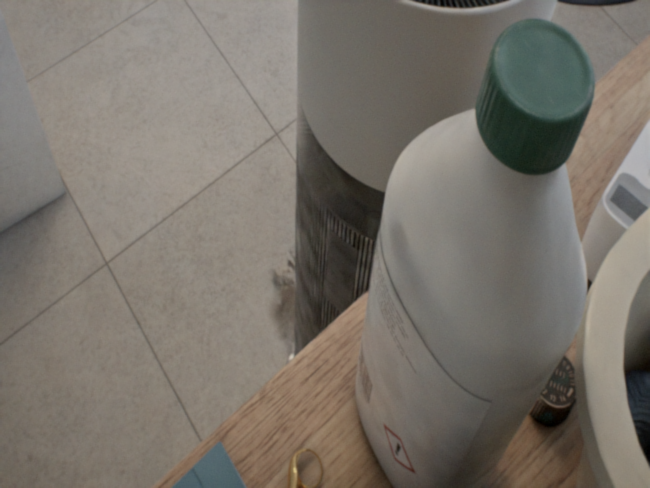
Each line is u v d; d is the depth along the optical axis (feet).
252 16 6.020
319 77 2.160
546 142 0.787
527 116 0.770
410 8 1.767
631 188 1.657
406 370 1.151
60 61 5.720
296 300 3.392
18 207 4.986
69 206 5.175
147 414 4.579
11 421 4.514
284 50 5.885
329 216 2.546
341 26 1.936
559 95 0.782
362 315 1.635
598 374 1.065
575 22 6.187
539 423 1.550
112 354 4.731
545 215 0.878
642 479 1.003
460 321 0.953
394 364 1.191
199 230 5.150
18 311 4.821
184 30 5.917
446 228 0.941
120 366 4.700
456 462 1.200
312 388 1.557
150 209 5.200
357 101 2.070
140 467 4.439
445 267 0.952
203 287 4.966
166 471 4.438
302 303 3.253
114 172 5.314
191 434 4.541
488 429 1.096
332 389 1.559
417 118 2.026
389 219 1.048
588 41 6.104
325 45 2.045
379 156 2.178
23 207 5.015
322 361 1.584
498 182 0.860
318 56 2.111
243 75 5.755
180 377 4.691
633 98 1.942
